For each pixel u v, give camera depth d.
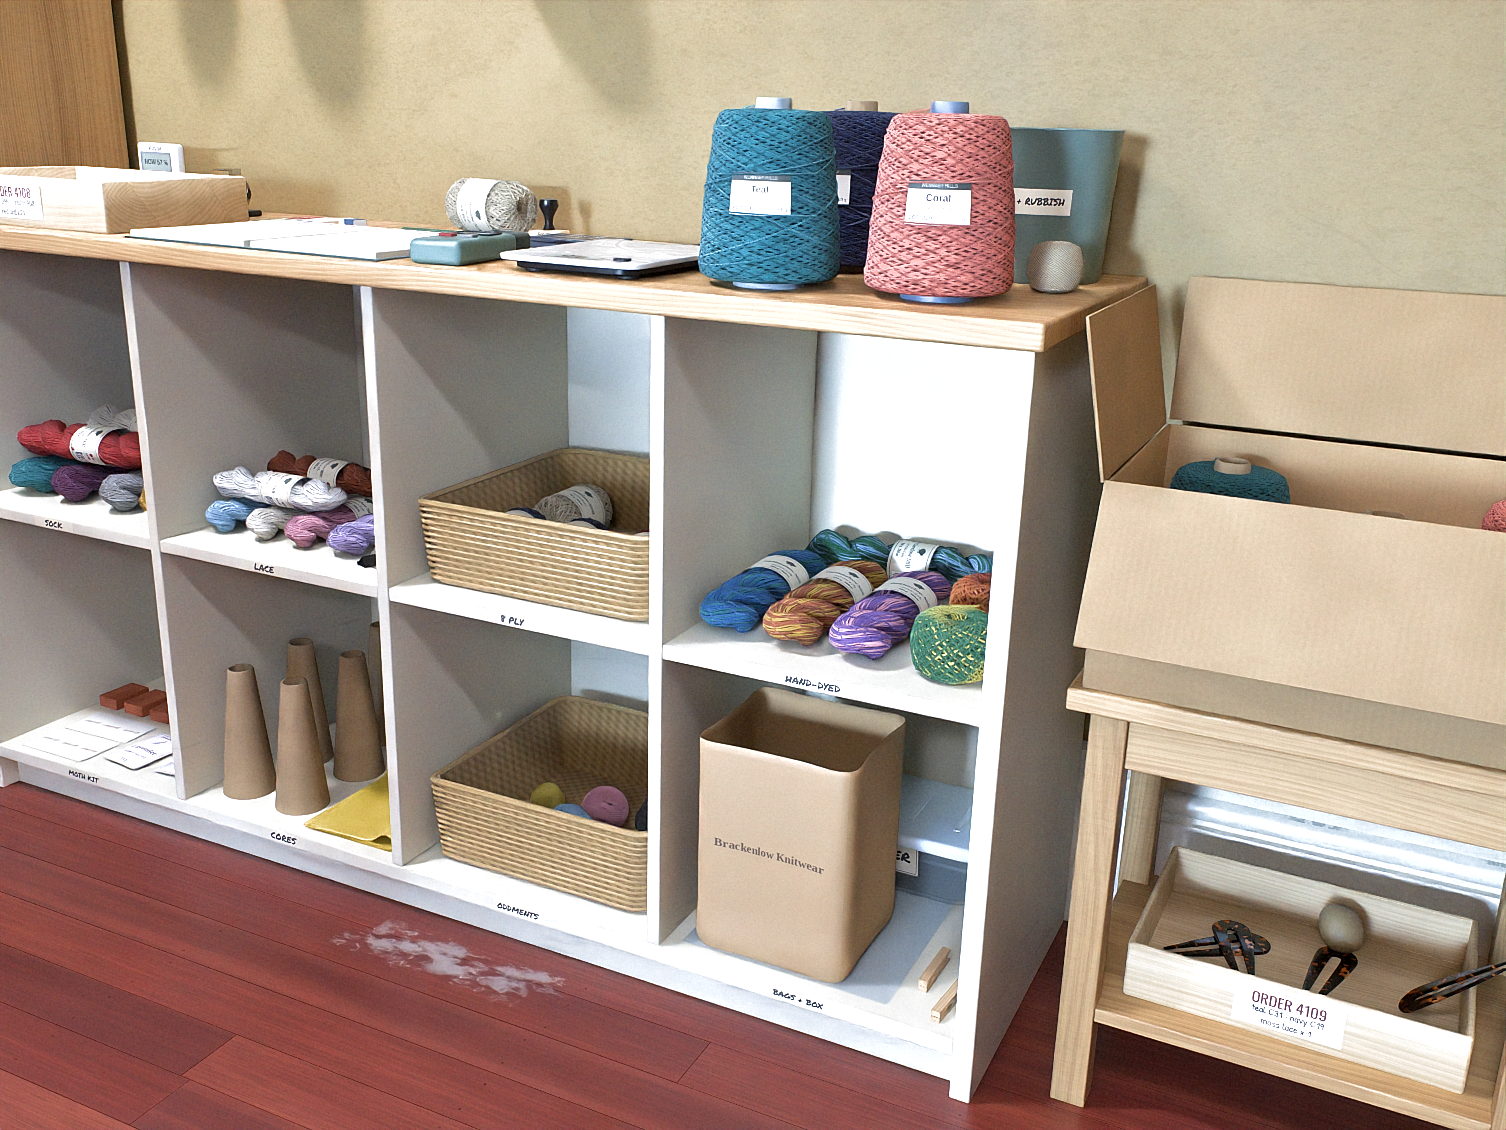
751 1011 1.579
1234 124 1.476
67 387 2.042
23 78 1.976
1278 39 1.437
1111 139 1.419
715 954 1.573
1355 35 1.407
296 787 1.844
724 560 1.579
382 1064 1.488
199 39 2.055
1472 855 1.557
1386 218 1.436
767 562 1.590
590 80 1.793
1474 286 1.418
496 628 1.835
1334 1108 1.464
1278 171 1.469
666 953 1.579
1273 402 1.469
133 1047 1.506
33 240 1.696
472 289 1.433
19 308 1.955
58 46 2.016
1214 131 1.486
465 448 1.714
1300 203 1.468
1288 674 1.173
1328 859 1.619
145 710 2.131
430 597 1.601
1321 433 1.454
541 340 1.823
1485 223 1.400
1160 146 1.513
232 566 1.729
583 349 1.870
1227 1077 1.505
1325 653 1.164
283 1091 1.445
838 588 1.523
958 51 1.581
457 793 1.707
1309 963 1.496
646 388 1.843
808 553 1.639
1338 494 1.458
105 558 2.147
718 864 1.542
